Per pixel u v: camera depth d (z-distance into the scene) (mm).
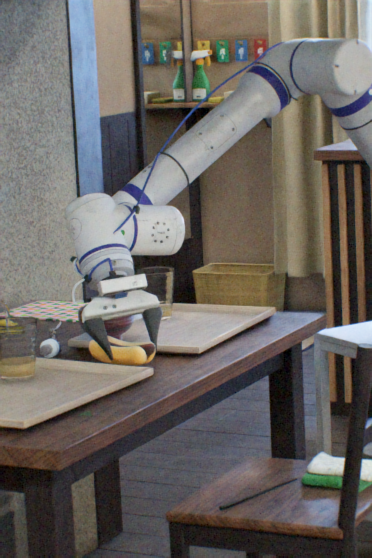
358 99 3459
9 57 3756
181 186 3407
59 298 3987
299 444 3495
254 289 6950
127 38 6656
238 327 3307
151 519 4392
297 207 6826
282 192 6982
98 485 4177
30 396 2872
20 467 2648
